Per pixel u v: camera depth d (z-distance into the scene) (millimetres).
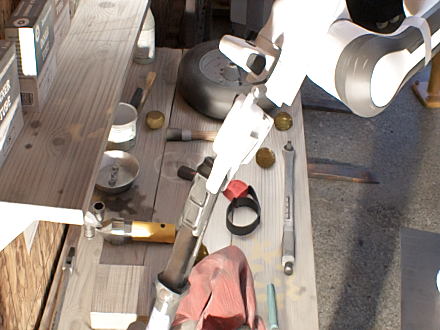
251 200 1752
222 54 2249
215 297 1433
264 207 1775
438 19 953
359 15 4840
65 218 921
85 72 1196
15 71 1002
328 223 3179
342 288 2862
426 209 3297
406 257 1631
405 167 3557
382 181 3451
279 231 1707
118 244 1629
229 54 897
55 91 1143
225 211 1754
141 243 1644
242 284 1515
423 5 967
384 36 903
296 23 903
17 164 982
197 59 2171
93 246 1624
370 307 2784
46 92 1128
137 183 1819
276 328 1445
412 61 934
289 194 1784
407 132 3819
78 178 965
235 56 884
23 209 917
